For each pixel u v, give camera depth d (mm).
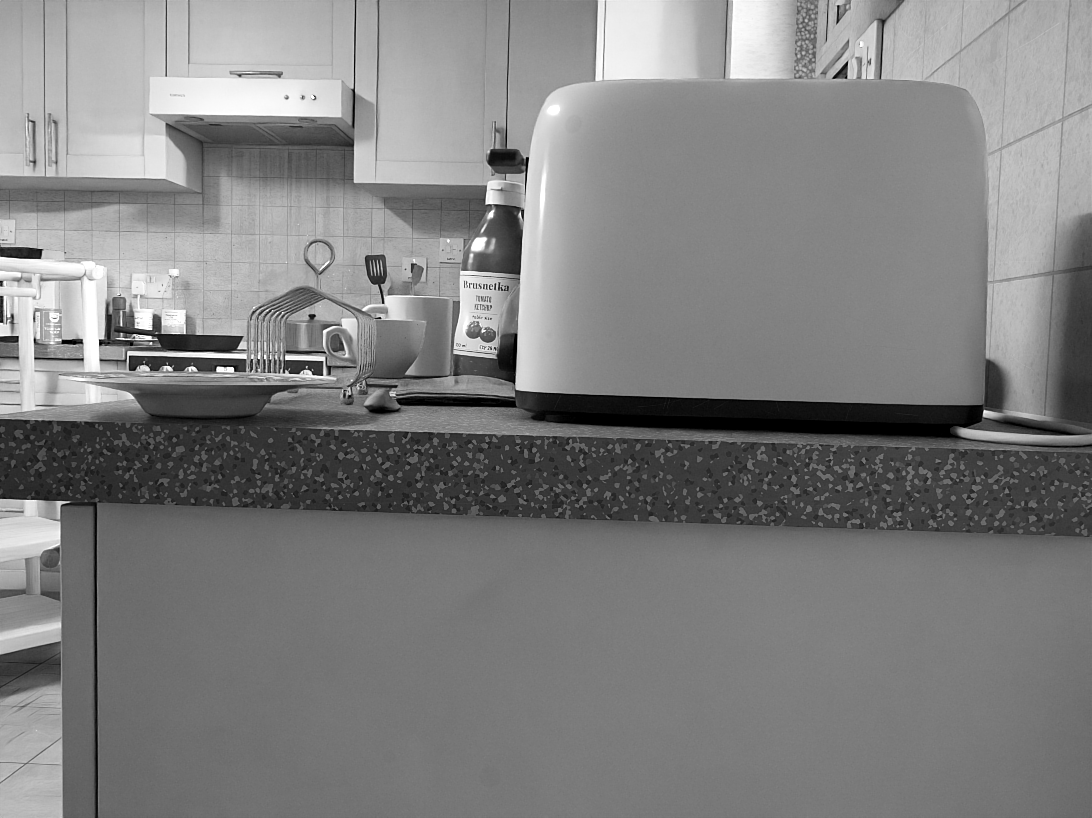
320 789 519
